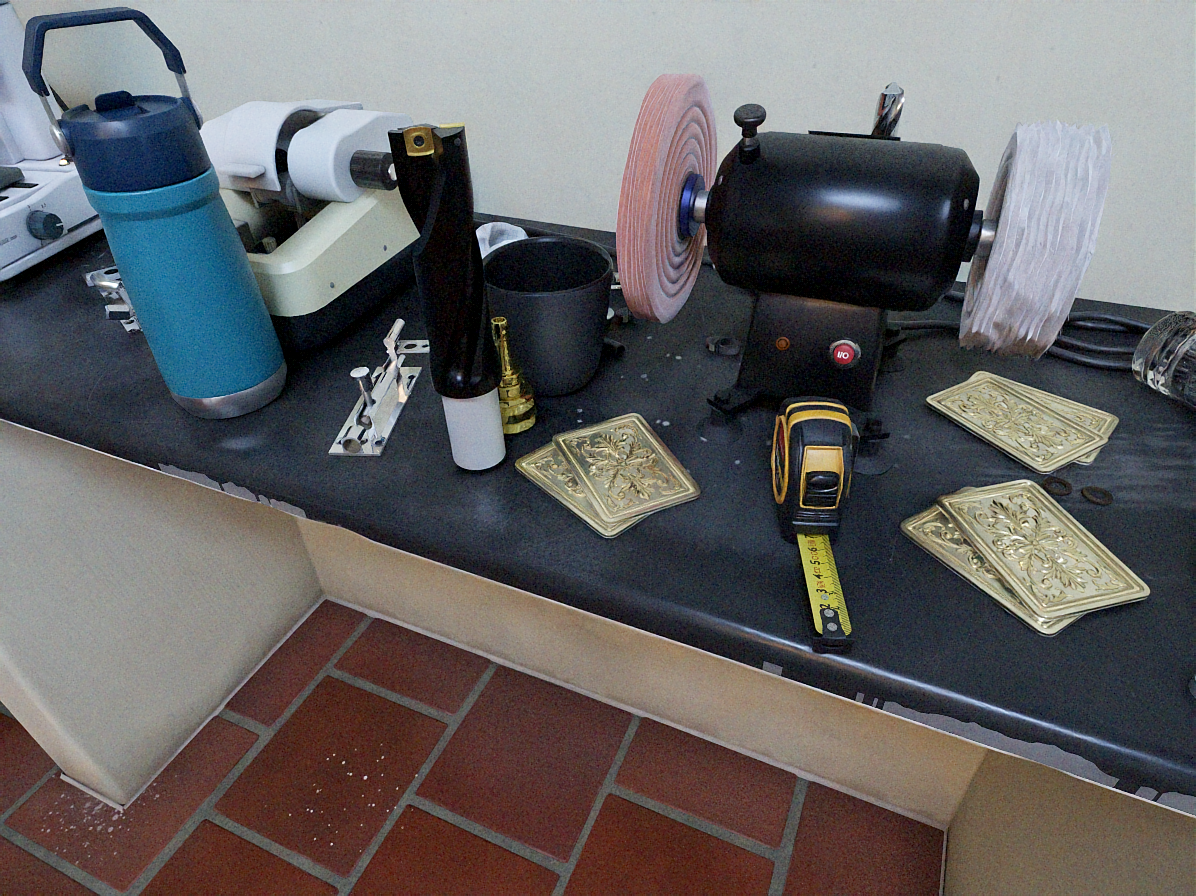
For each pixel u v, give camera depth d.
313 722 1.232
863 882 1.019
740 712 1.119
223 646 1.237
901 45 0.561
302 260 0.528
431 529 0.423
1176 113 0.520
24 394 0.541
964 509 0.414
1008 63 0.541
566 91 0.684
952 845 1.020
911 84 0.572
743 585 0.380
